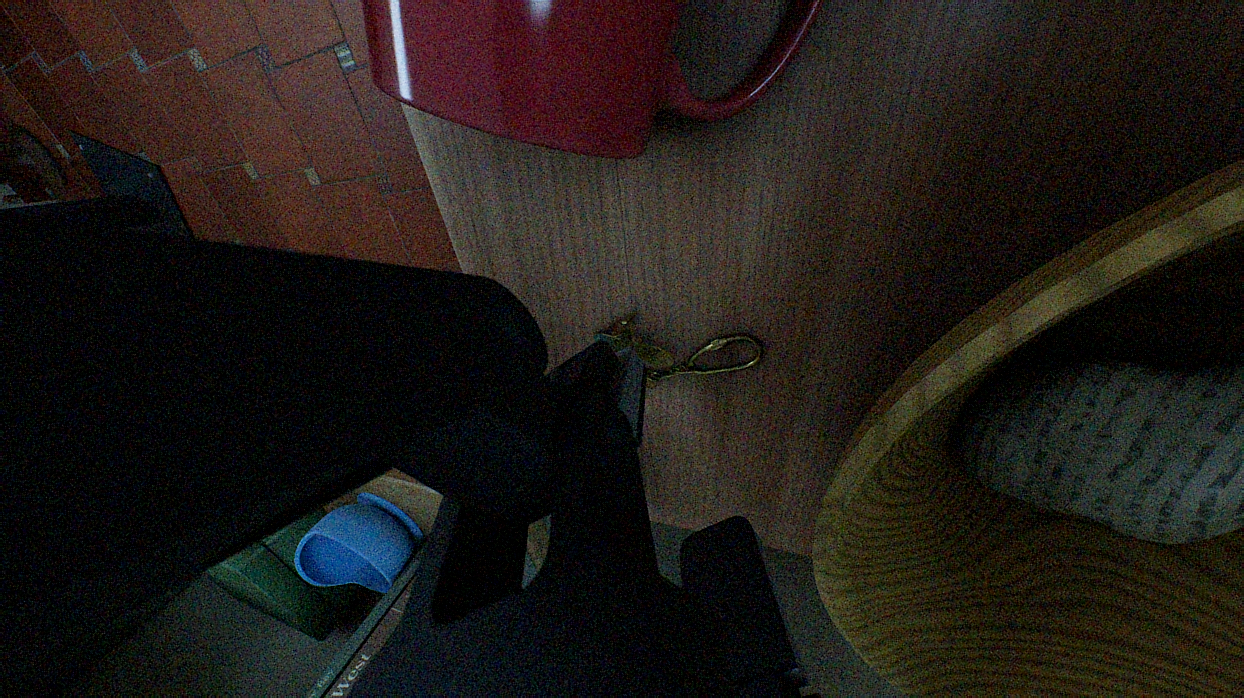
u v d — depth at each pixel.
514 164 0.164
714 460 0.218
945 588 0.150
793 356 0.167
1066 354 0.124
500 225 0.183
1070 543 0.153
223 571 0.465
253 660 0.549
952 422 0.137
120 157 1.496
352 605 0.600
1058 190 0.111
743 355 0.176
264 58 1.054
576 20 0.071
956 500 0.152
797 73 0.117
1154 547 0.145
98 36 1.217
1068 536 0.153
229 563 0.441
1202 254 0.086
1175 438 0.099
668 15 0.084
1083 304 0.062
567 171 0.158
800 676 0.065
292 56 1.022
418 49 0.074
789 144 0.127
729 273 0.157
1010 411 0.120
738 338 0.169
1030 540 0.155
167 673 0.550
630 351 0.083
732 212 0.144
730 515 0.239
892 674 0.137
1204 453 0.096
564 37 0.072
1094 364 0.105
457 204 0.185
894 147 0.119
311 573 0.413
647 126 0.101
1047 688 0.143
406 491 0.394
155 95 1.273
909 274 0.136
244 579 0.440
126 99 1.328
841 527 0.112
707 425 0.206
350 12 0.908
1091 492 0.111
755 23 0.114
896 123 0.115
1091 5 0.092
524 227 0.179
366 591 0.617
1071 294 0.061
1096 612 0.146
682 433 0.215
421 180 1.093
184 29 1.093
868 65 0.111
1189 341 0.112
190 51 1.127
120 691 0.538
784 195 0.136
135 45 1.185
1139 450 0.104
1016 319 0.066
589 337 0.201
